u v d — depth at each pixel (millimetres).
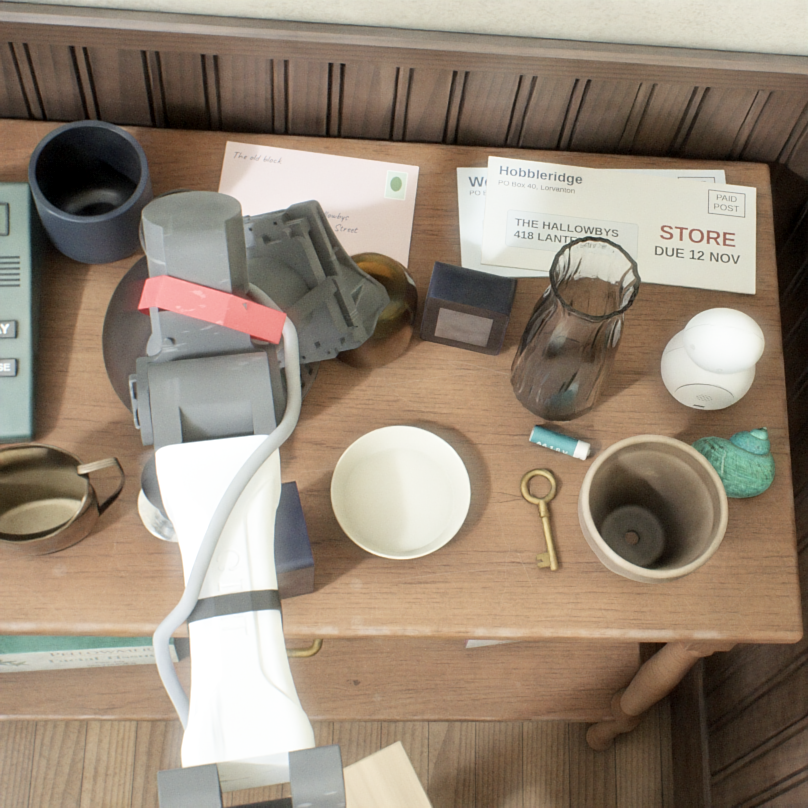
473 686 1859
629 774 2069
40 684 1785
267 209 1436
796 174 1585
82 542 1308
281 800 908
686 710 2012
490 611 1341
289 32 1337
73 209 1401
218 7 1327
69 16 1309
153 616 1296
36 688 1783
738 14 1355
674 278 1472
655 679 1679
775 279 1496
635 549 1373
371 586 1332
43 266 1387
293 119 1467
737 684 1806
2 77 1393
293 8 1331
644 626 1357
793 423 1631
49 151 1333
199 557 883
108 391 1357
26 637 1718
